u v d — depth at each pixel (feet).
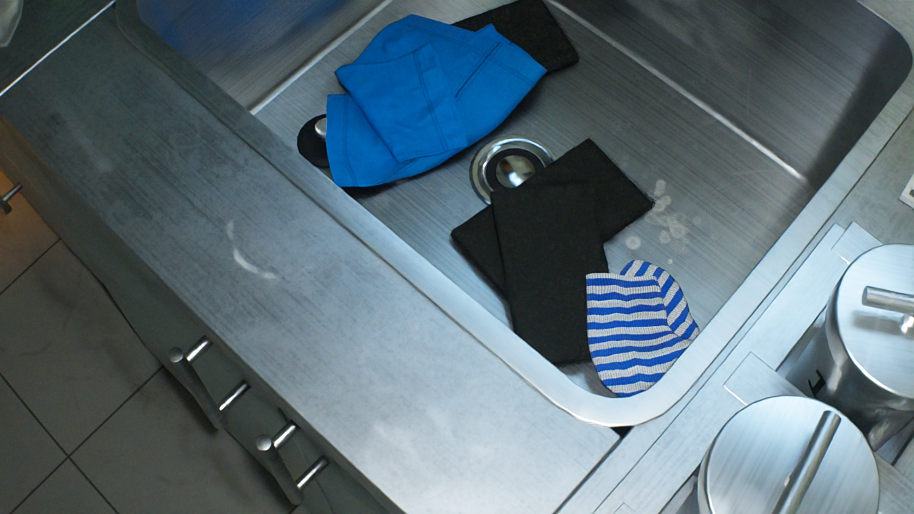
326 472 2.962
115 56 2.463
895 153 2.338
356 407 2.059
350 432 2.035
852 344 1.636
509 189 3.006
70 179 2.301
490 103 3.172
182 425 4.931
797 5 2.711
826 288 1.907
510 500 1.974
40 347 5.108
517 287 2.888
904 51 2.505
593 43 3.381
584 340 2.838
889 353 1.627
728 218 3.084
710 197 3.117
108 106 2.394
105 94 2.410
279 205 2.268
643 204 3.060
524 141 3.199
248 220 2.251
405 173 3.116
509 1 3.462
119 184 2.294
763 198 3.116
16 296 5.240
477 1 3.461
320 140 3.173
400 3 3.458
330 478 2.996
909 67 2.469
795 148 3.099
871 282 1.686
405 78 3.222
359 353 2.111
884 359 1.623
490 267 2.966
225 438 4.905
